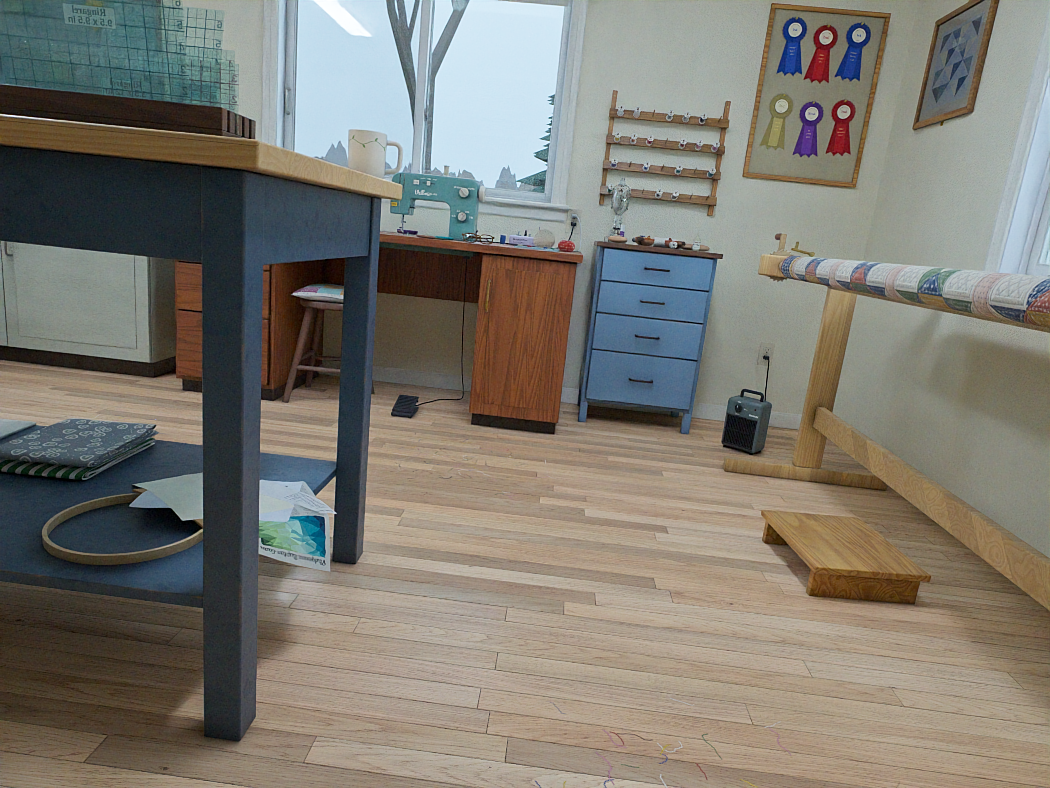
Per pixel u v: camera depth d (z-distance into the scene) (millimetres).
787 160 3174
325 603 1483
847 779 1132
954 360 2419
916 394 2645
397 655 1332
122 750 1038
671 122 3145
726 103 3128
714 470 2663
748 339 3377
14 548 1115
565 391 3489
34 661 1210
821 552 1786
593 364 3078
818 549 1802
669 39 3106
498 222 3339
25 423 1670
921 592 1824
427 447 2580
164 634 1322
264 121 3296
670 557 1876
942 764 1190
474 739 1135
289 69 3325
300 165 965
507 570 1711
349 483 1613
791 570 1874
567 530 1979
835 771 1147
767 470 2644
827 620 1630
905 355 2762
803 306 3324
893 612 1702
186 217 905
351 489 1616
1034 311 1084
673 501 2293
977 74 2452
